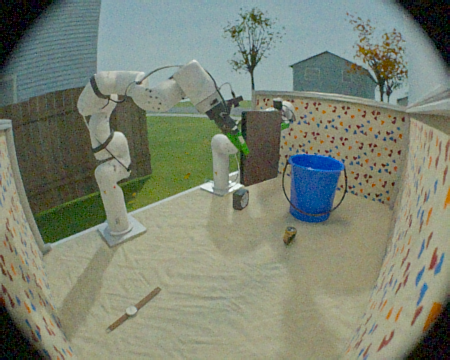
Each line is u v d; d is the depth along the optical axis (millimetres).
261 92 1479
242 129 609
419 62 770
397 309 192
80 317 483
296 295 610
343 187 1294
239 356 427
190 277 703
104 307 542
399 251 376
